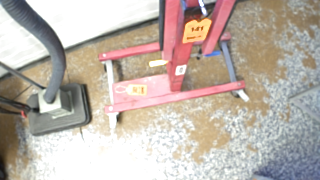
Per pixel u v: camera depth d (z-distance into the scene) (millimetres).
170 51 612
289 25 1500
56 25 1152
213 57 1430
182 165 1272
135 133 1316
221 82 1391
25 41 1155
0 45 1069
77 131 1315
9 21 939
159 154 1288
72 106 1283
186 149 1295
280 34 1479
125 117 1338
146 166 1270
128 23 1422
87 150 1288
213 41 596
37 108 1269
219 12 453
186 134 1316
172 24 471
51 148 1286
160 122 1332
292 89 1382
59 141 1298
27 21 459
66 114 1271
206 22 468
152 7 1339
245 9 1522
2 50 1120
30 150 1278
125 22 1399
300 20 1514
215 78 1397
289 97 1364
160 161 1278
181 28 566
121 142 1303
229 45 1451
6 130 1305
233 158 1280
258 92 1376
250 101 1363
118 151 1290
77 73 1402
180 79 1012
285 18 1514
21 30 1049
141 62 1420
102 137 1308
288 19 1512
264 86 1386
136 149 1294
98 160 1275
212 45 622
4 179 1170
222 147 1297
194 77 1398
